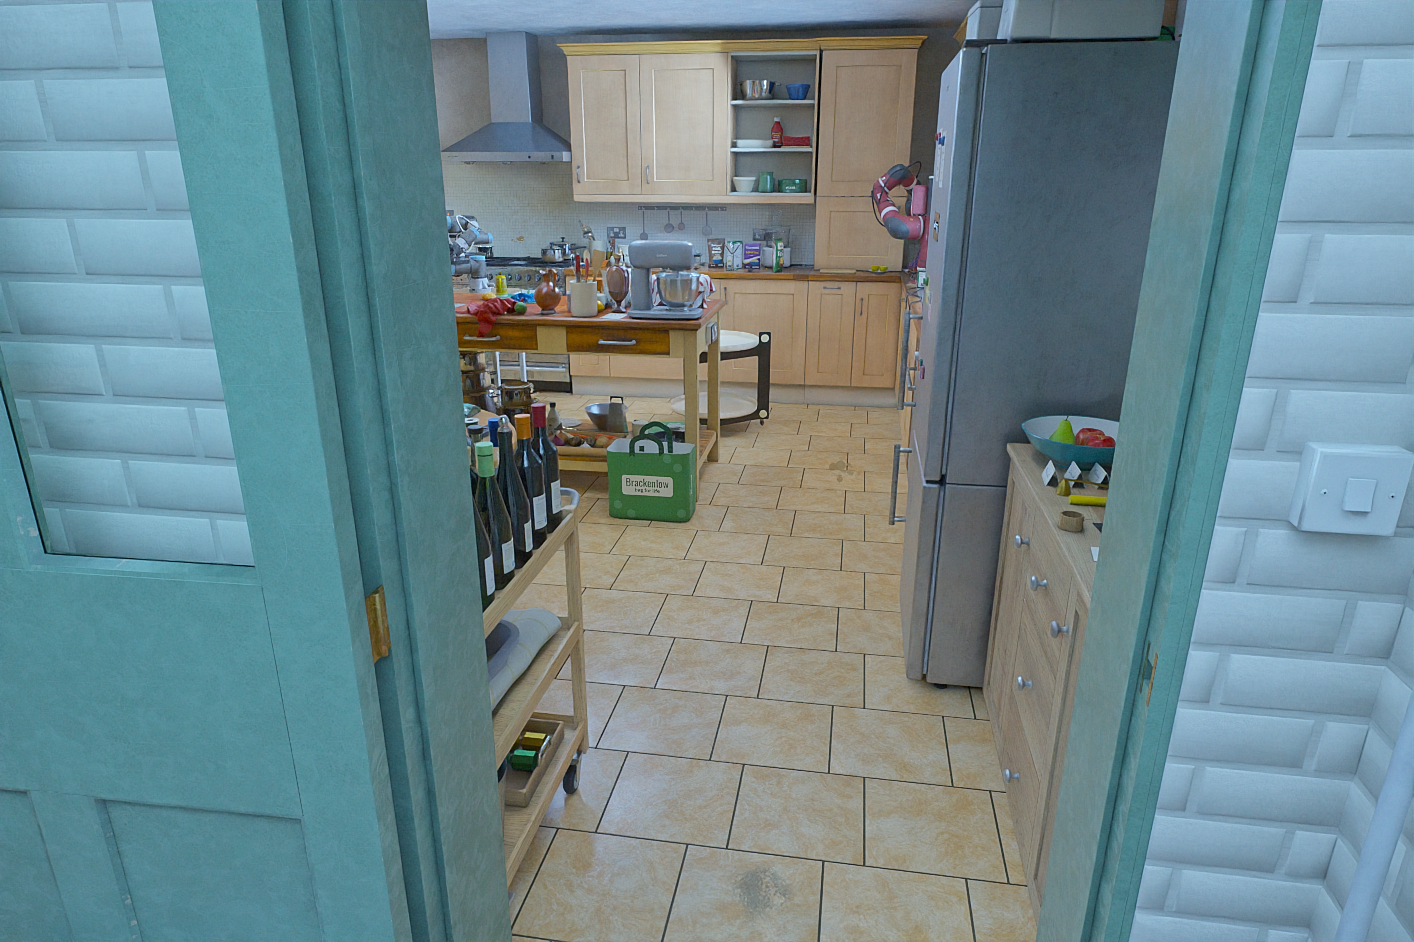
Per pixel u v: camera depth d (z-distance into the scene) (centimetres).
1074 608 167.7
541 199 664.2
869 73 568.4
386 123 108.2
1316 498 87.9
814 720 264.2
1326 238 83.2
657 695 276.6
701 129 598.6
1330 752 99.5
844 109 577.7
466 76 644.6
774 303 602.2
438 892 135.3
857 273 593.6
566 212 664.3
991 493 254.1
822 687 281.2
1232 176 87.1
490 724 152.0
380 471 111.5
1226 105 86.6
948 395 247.5
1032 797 193.3
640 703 272.4
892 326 593.4
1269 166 82.2
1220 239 89.1
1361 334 85.3
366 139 101.9
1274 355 87.1
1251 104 83.7
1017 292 235.3
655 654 300.2
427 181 119.2
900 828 220.8
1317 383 87.6
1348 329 85.3
